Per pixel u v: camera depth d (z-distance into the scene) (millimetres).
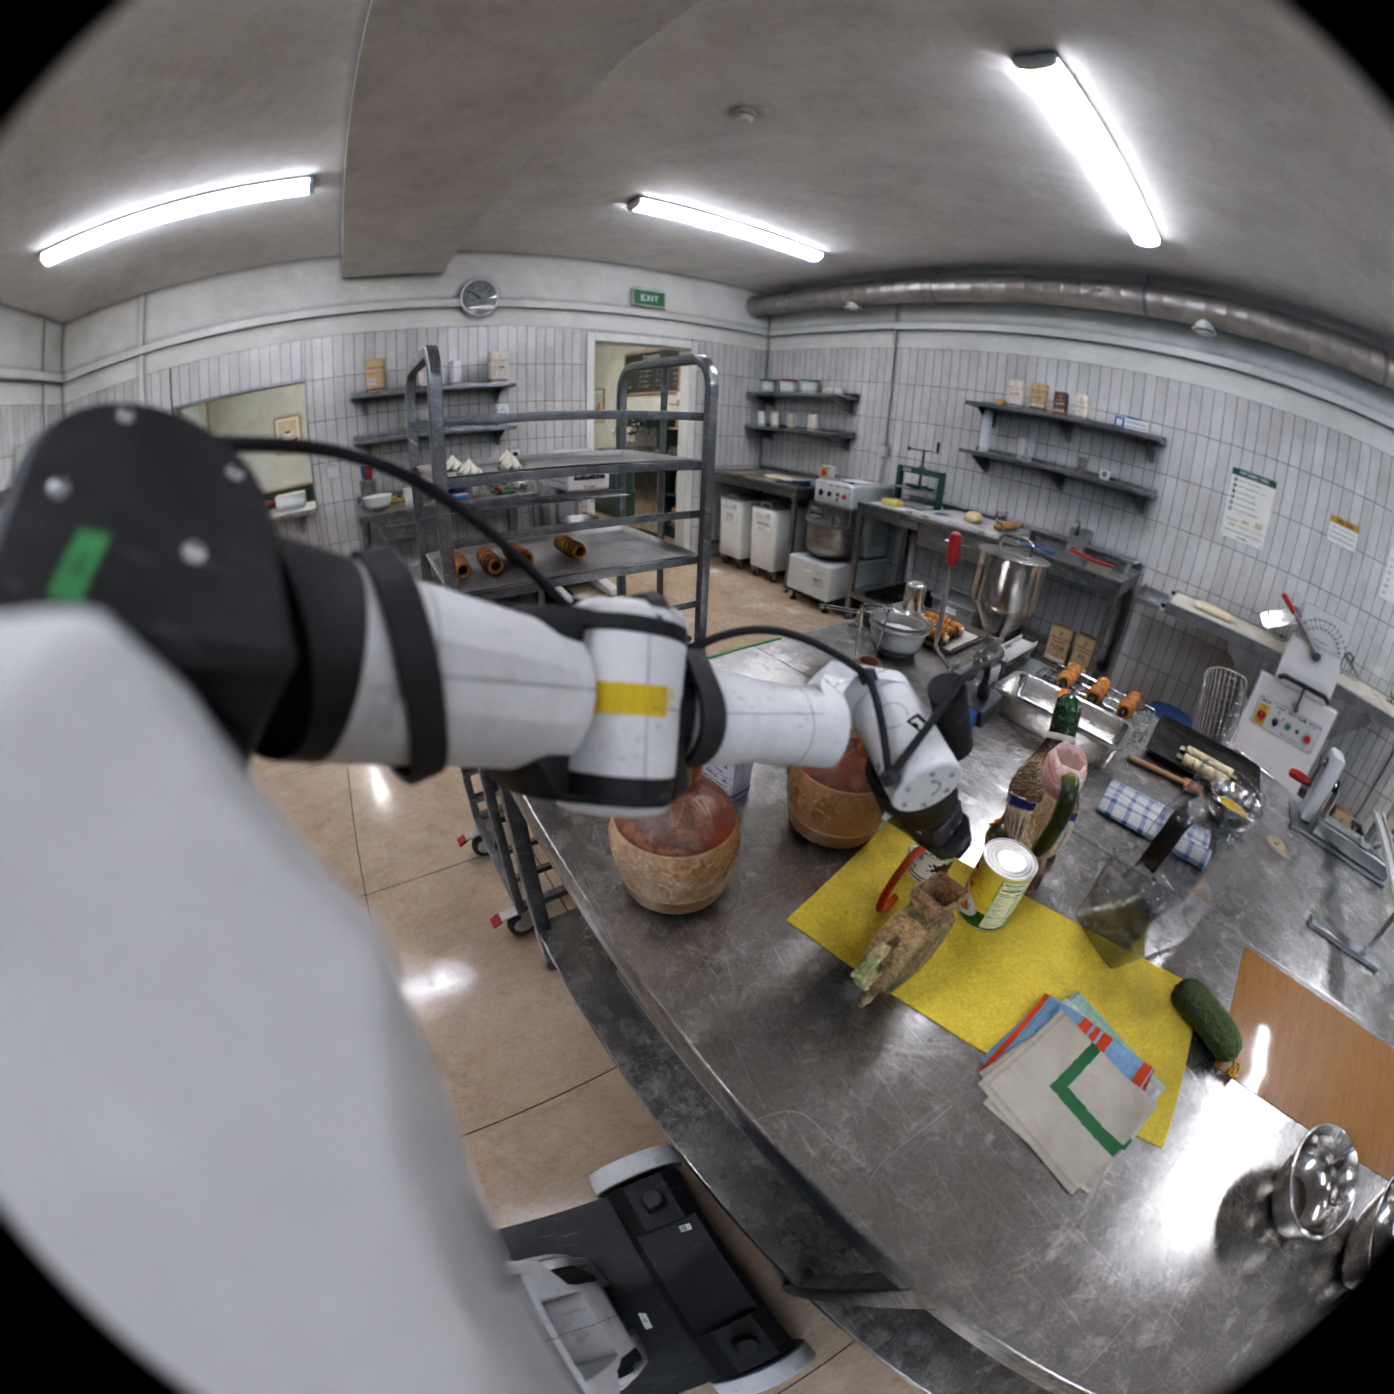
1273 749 1616
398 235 1986
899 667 1278
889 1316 427
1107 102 665
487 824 1669
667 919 609
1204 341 1799
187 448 110
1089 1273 175
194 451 112
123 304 1477
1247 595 2043
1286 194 504
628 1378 203
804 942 583
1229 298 1526
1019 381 2766
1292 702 1509
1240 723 1769
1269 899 524
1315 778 654
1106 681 1125
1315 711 1400
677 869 545
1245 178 595
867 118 1249
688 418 1097
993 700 509
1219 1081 305
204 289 1861
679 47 905
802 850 724
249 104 593
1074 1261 194
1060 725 654
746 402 4855
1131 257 1695
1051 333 2577
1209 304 1536
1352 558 1392
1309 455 1481
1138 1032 405
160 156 552
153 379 1900
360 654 168
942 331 3250
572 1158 866
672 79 1099
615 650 304
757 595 4343
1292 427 1522
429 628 189
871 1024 480
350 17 428
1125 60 435
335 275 2413
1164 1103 312
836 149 1545
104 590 69
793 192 2069
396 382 3041
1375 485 1145
